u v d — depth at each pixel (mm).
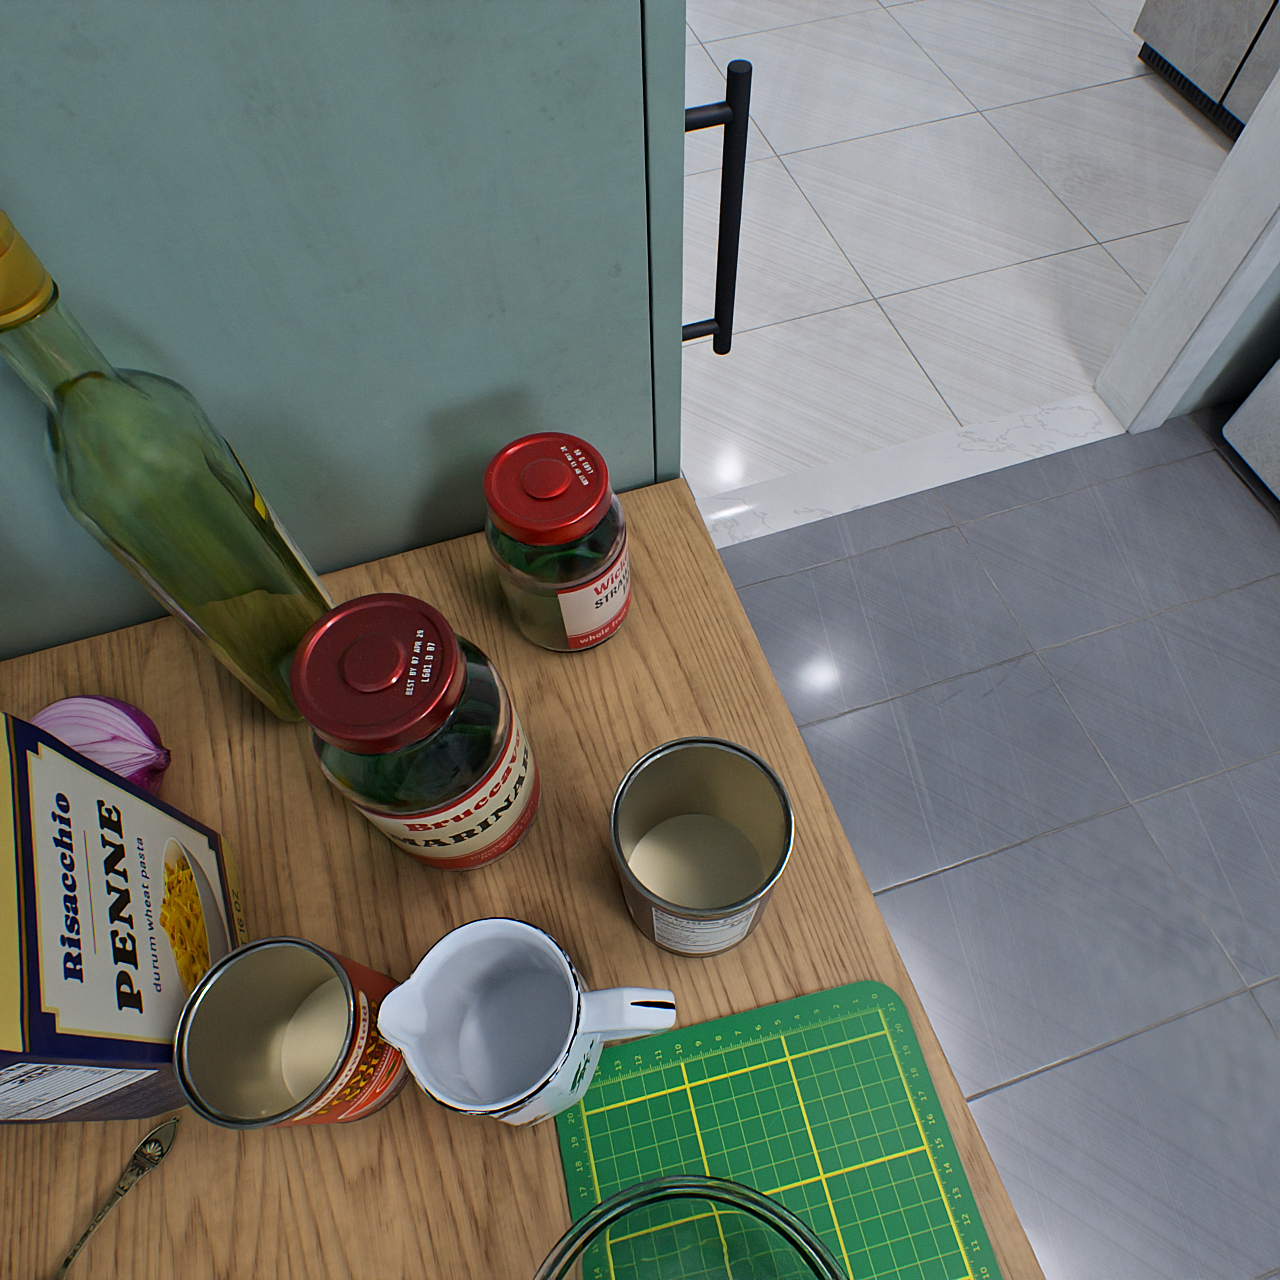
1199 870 1331
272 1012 392
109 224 333
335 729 308
